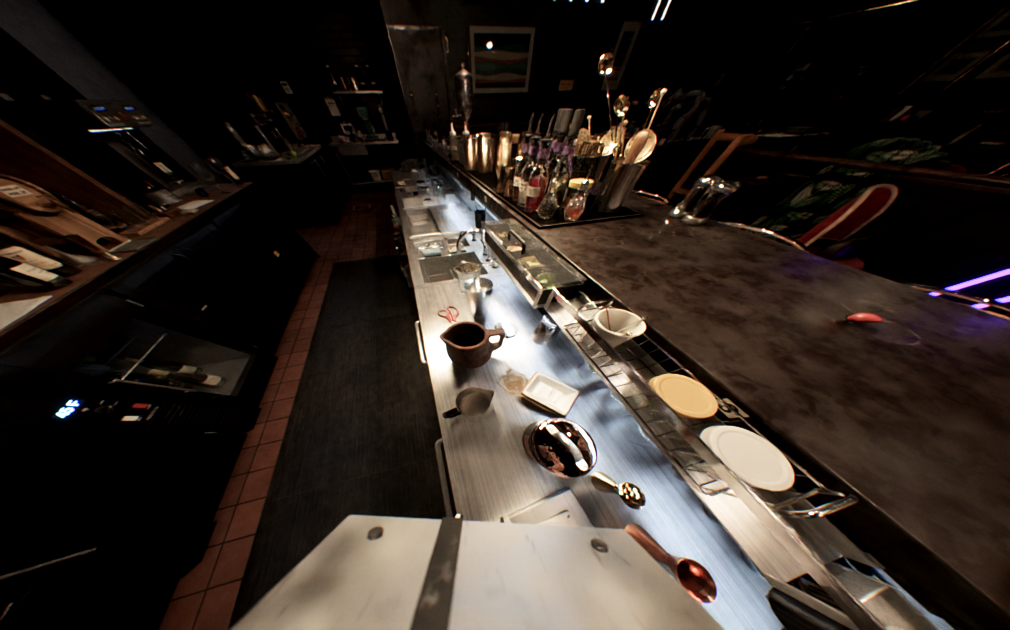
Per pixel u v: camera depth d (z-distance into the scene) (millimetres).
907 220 1319
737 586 320
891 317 342
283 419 1190
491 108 2723
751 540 219
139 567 685
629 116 4401
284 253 1867
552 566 72
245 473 1016
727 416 274
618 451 447
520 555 76
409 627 52
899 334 318
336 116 3543
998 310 1173
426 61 2242
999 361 283
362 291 1995
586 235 574
